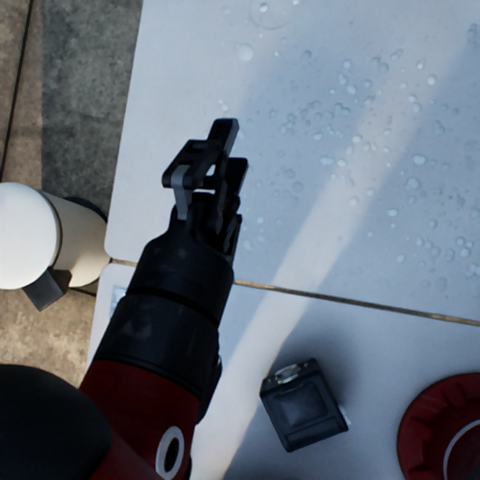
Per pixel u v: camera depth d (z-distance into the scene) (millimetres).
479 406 642
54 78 1649
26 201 1202
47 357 1670
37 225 1195
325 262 732
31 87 1672
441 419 668
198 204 372
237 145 764
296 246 743
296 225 742
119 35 1587
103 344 344
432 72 691
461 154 683
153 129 799
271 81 749
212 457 781
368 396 719
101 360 334
